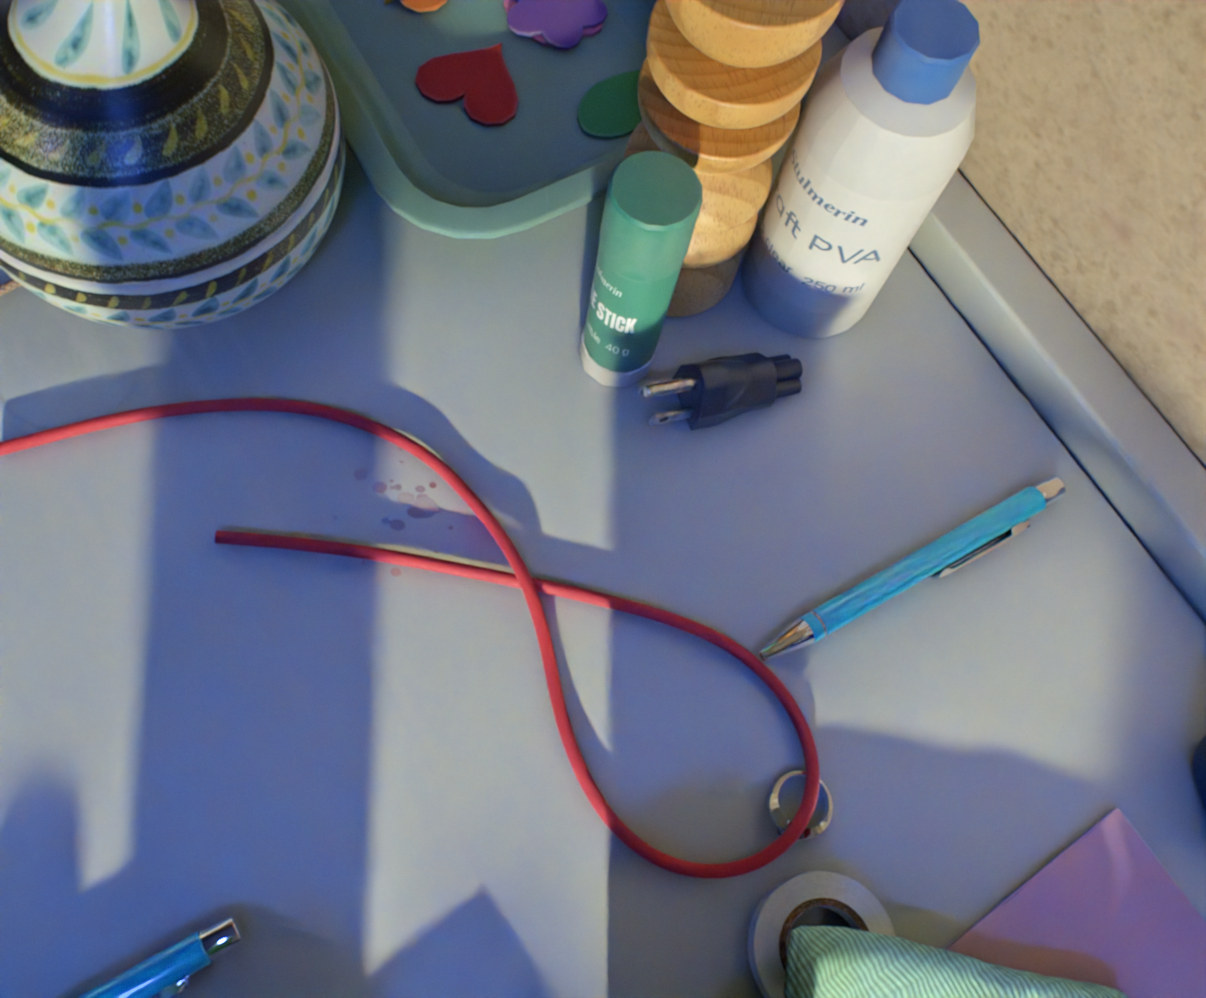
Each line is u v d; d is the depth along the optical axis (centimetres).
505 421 42.5
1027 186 43.3
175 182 33.7
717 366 41.3
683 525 41.6
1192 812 39.6
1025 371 44.6
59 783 36.4
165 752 37.0
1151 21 35.3
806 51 34.0
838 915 37.2
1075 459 44.6
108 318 37.1
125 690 37.6
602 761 38.3
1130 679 41.1
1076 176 41.0
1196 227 37.5
